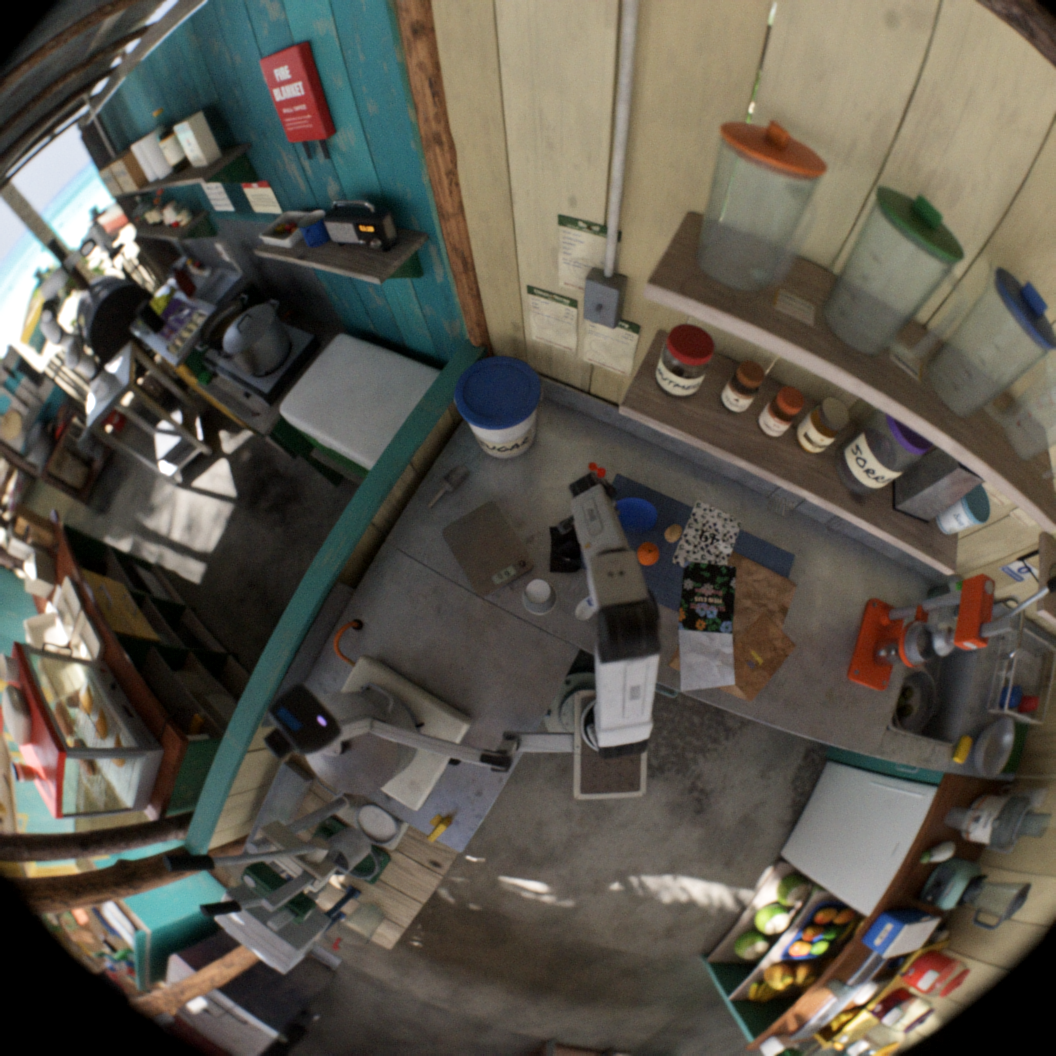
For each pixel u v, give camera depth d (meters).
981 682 0.832
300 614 0.916
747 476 1.129
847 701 0.895
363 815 0.889
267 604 1.902
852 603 1.012
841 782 1.269
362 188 0.920
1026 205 0.219
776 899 1.117
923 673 0.984
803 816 1.339
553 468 1.210
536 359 1.193
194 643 1.700
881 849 0.769
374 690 0.857
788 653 0.970
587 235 0.735
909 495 0.642
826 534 1.103
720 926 1.135
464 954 1.106
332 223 0.902
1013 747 0.663
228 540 2.047
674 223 0.632
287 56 0.507
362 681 0.903
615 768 0.779
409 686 0.909
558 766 1.601
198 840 0.595
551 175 0.648
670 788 1.531
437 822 0.809
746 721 1.642
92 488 2.207
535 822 1.482
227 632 1.824
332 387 1.498
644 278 0.773
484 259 0.926
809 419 0.695
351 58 0.542
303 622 0.908
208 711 1.189
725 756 1.578
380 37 0.487
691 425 0.768
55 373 1.695
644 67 0.404
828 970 0.430
